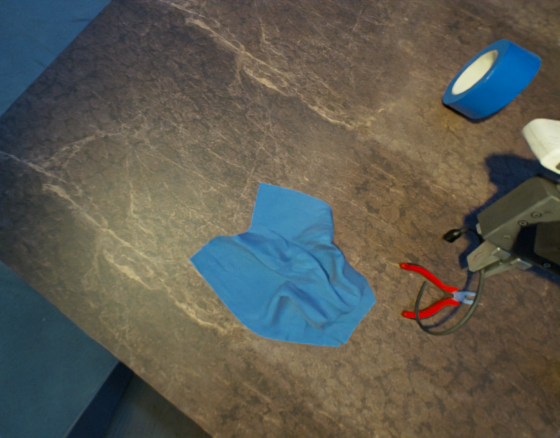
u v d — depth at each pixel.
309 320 0.440
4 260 0.474
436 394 0.442
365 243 0.493
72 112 0.538
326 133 0.539
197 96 0.551
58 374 1.200
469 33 0.599
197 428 0.635
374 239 0.495
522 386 0.447
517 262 0.369
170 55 0.571
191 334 0.454
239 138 0.533
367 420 0.431
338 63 0.575
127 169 0.515
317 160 0.526
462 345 0.458
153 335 0.452
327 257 0.469
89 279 0.470
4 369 1.200
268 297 0.467
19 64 1.537
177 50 0.574
